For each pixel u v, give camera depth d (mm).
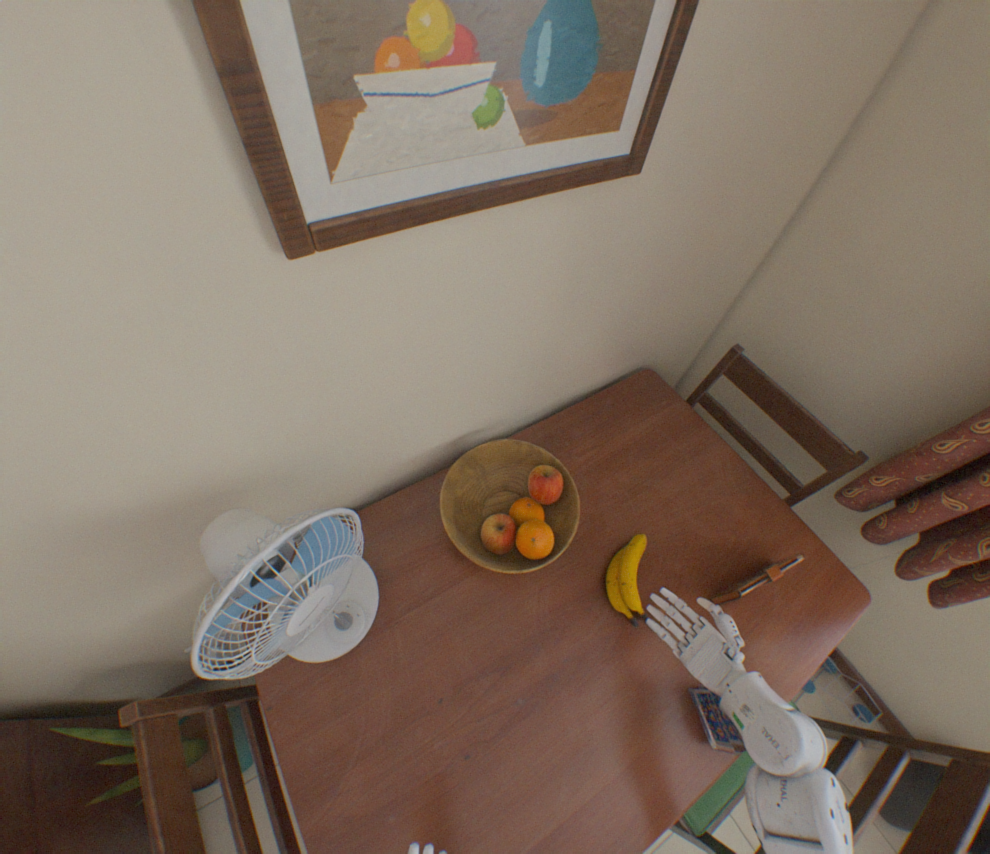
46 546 497
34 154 244
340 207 386
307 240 384
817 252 975
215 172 316
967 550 747
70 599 601
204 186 318
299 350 498
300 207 358
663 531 888
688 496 943
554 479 809
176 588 750
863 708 1256
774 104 621
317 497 781
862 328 952
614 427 1045
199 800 1061
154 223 317
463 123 387
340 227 392
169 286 360
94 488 476
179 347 409
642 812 601
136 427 448
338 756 621
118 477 485
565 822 590
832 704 1312
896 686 1196
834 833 375
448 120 377
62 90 230
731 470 992
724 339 1318
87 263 310
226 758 626
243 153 317
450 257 517
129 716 516
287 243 375
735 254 975
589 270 701
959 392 821
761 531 901
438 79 345
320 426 628
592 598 797
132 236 315
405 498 893
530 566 741
